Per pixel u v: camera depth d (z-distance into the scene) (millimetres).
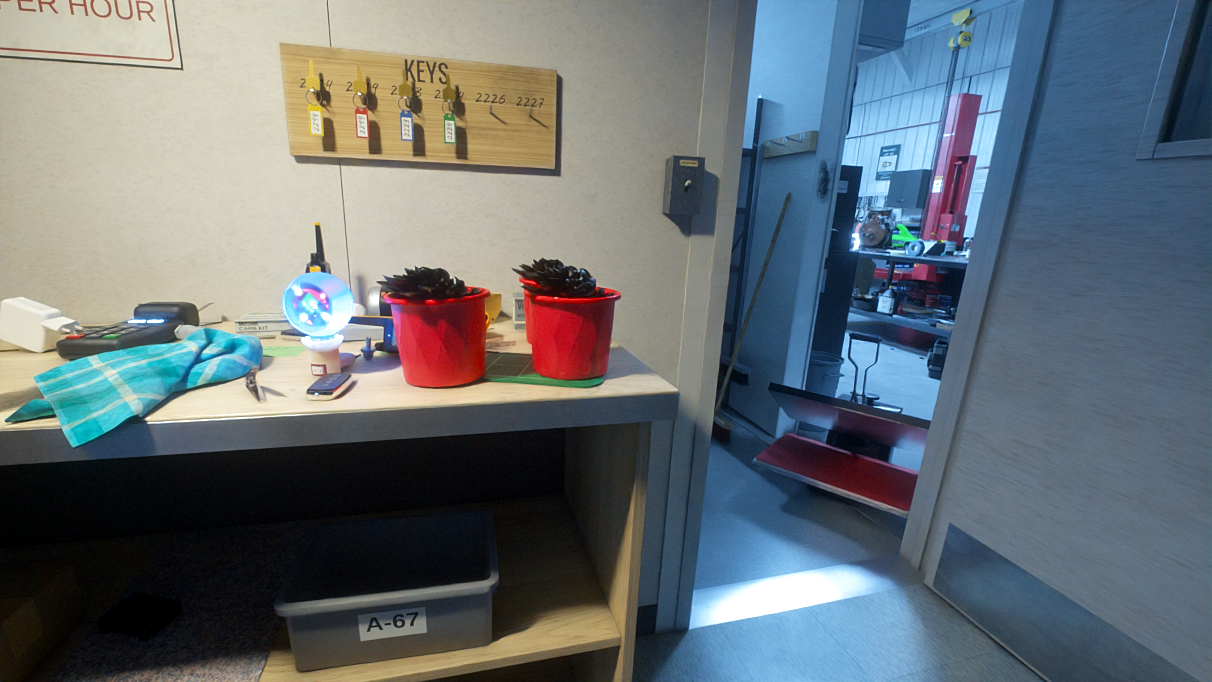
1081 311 1176
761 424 2837
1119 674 1113
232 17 813
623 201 1058
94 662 684
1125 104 1077
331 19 848
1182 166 992
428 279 598
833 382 2754
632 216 1072
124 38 782
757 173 2634
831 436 2422
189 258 889
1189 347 992
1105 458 1137
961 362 1518
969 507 1463
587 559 948
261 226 905
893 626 1451
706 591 1568
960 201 6037
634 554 725
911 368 4203
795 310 2532
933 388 3685
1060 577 1231
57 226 828
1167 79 1003
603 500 847
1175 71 991
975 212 7375
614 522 790
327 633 680
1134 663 1086
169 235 872
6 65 756
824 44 2248
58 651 701
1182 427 1005
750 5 1003
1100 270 1136
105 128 810
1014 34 6728
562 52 952
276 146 878
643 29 977
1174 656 1020
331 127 879
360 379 632
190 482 961
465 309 592
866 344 5021
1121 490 1108
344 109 877
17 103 772
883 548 1811
